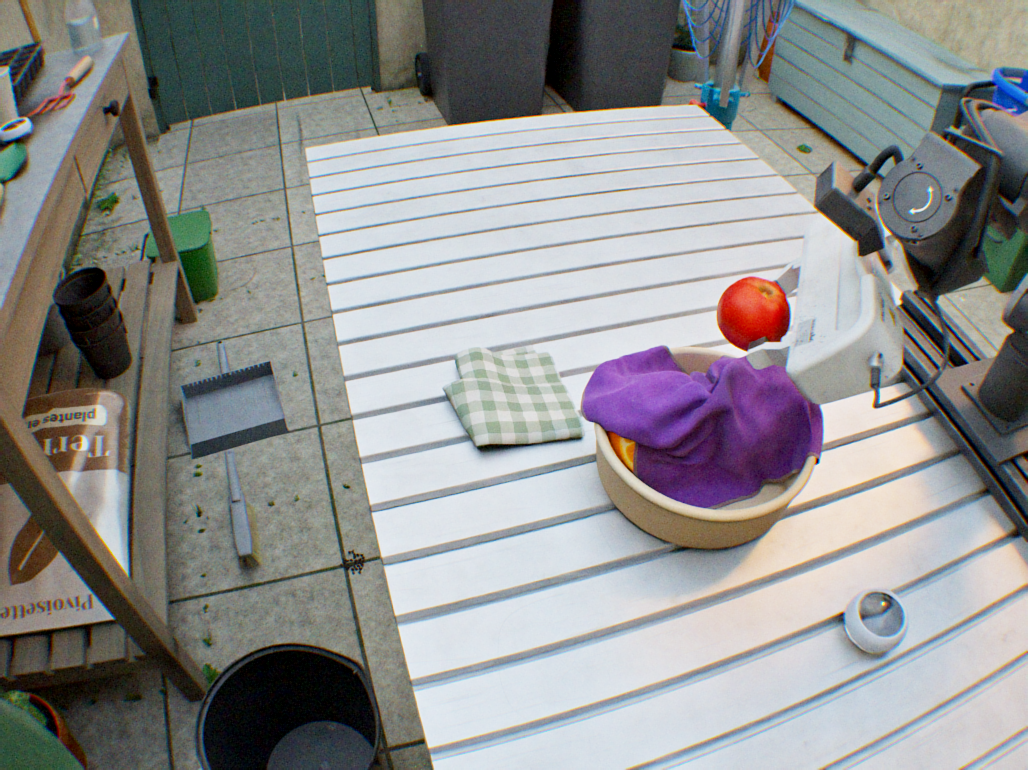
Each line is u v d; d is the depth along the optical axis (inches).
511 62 103.57
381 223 40.12
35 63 48.38
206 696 38.30
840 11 105.00
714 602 24.23
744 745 20.07
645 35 105.71
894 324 17.97
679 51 124.34
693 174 44.63
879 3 111.14
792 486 23.88
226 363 69.97
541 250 38.11
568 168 44.69
